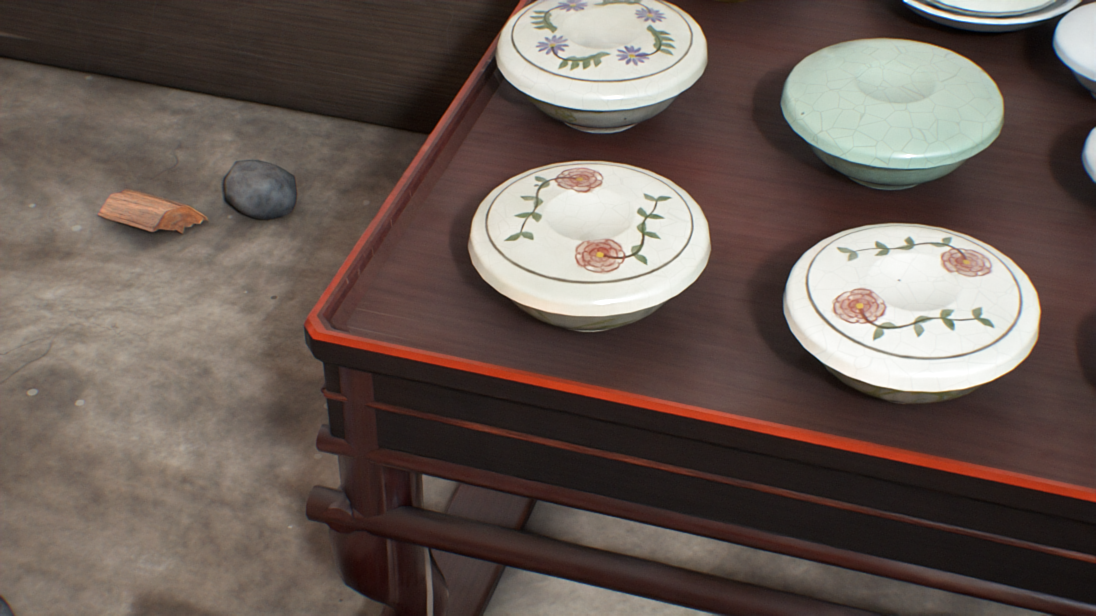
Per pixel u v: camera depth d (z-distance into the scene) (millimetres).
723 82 1008
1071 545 784
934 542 806
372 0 1342
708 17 1060
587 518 1097
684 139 967
